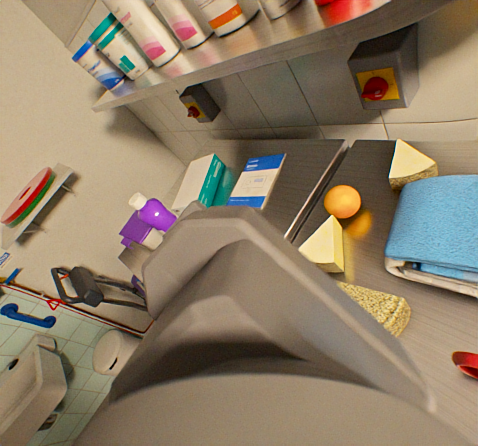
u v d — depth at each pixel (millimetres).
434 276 429
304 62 685
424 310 437
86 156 1575
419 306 444
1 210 1382
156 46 650
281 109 888
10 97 1314
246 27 465
